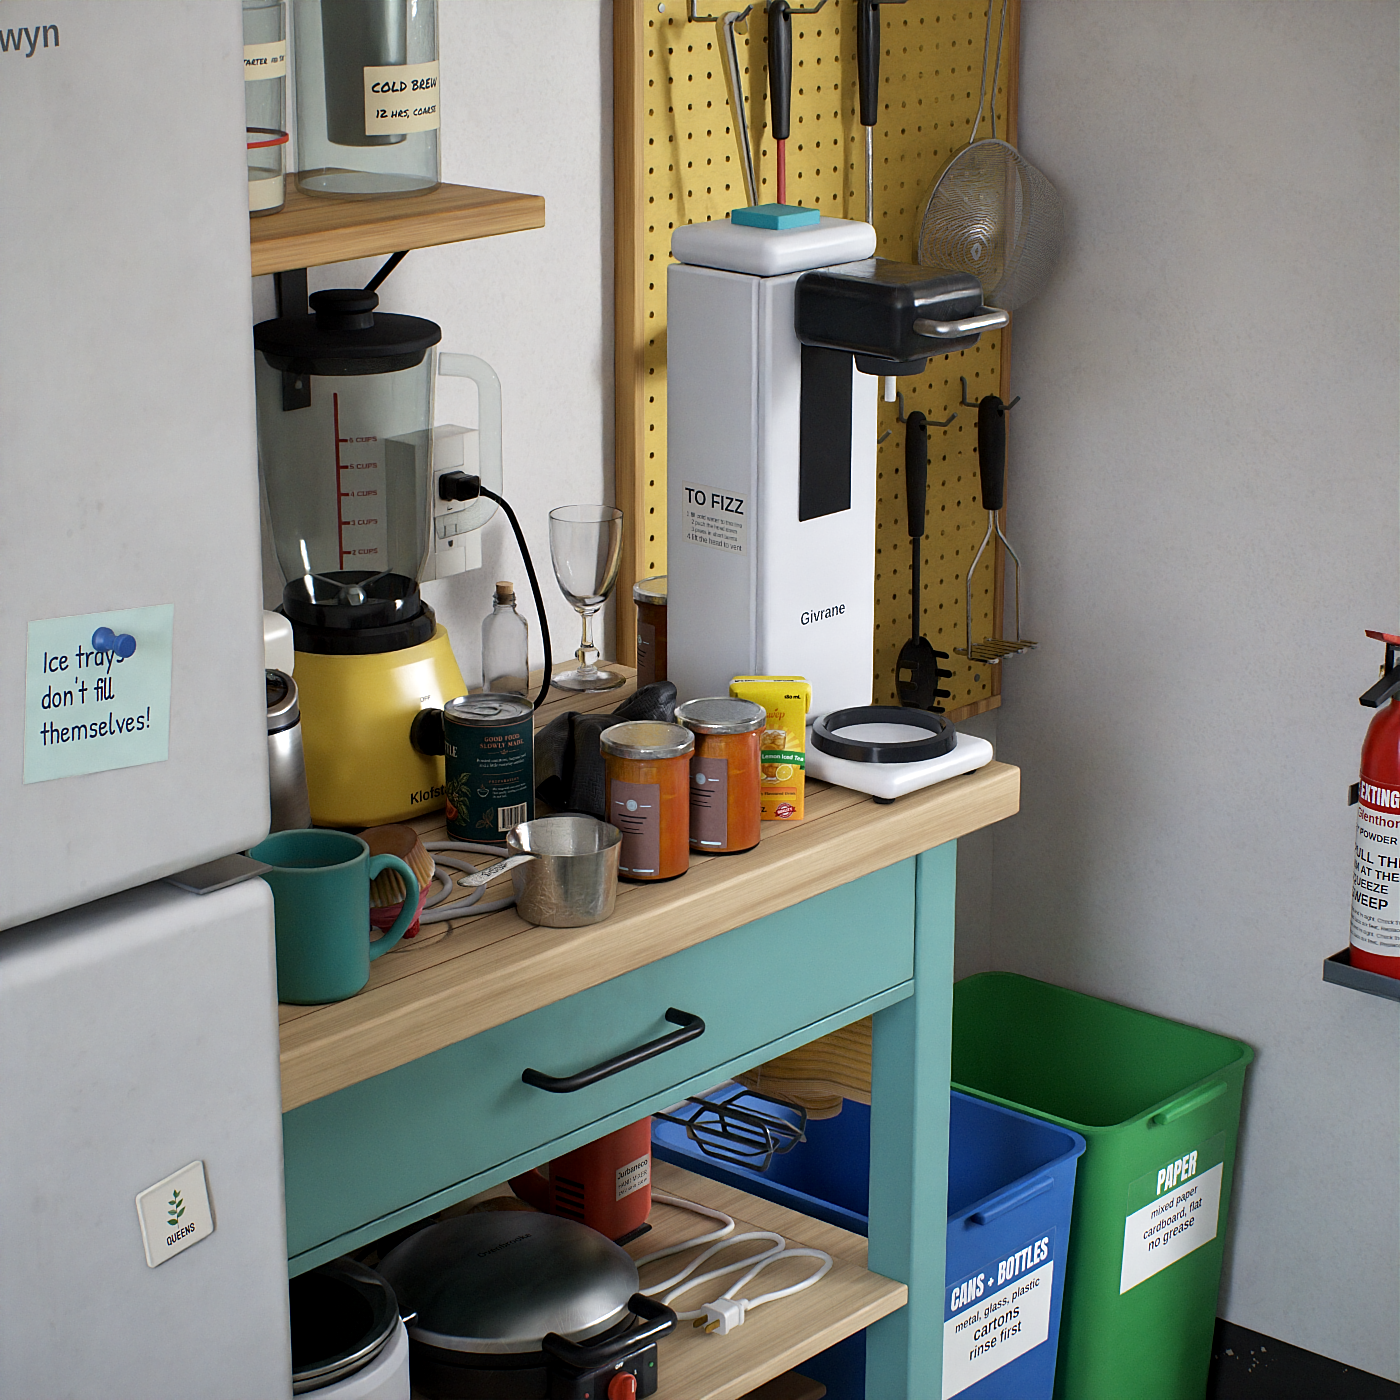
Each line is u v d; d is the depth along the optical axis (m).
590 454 2.982
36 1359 1.698
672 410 2.657
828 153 3.115
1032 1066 3.558
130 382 1.621
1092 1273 3.239
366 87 2.471
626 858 2.424
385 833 2.283
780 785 2.557
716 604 2.668
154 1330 1.757
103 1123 1.701
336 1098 2.220
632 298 2.948
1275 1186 3.431
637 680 2.838
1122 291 3.316
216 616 1.693
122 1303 1.736
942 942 2.713
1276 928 3.360
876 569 3.295
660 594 2.791
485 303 2.845
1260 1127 3.427
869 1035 2.863
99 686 1.643
